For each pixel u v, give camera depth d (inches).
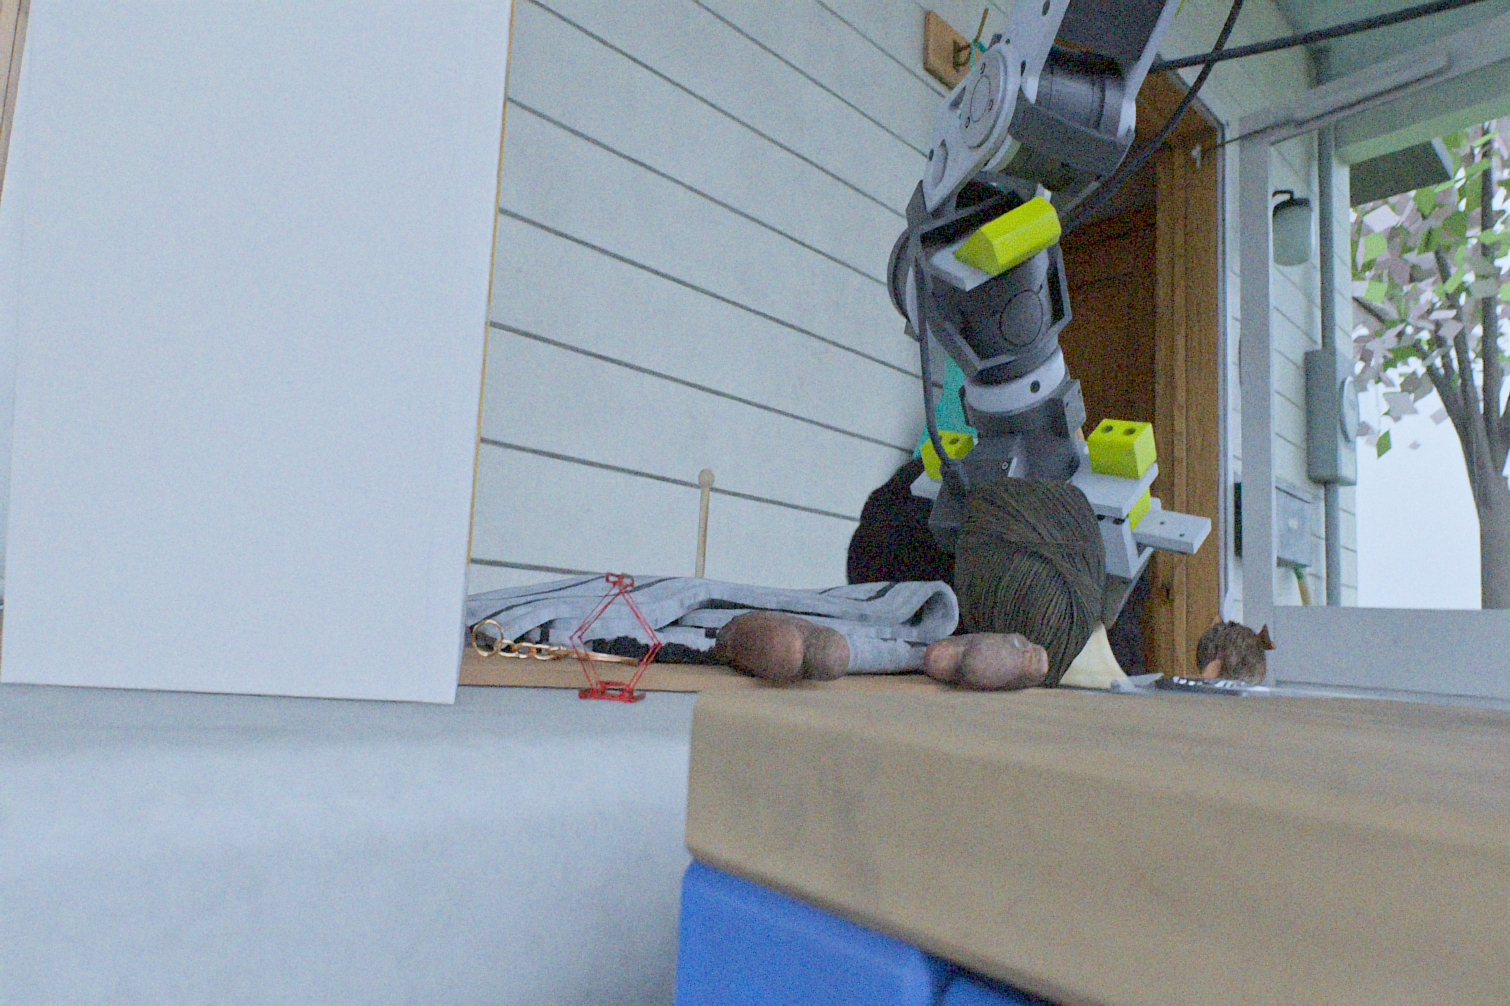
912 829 2.96
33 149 6.15
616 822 5.90
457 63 6.88
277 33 6.51
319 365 6.79
